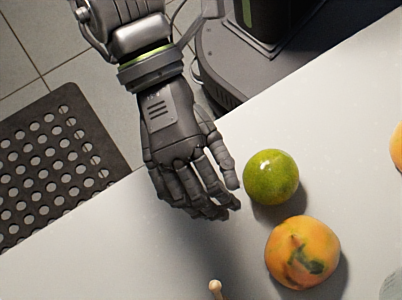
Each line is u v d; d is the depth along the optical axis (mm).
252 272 1078
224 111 2019
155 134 944
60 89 2158
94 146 2091
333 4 1974
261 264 1082
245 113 1165
